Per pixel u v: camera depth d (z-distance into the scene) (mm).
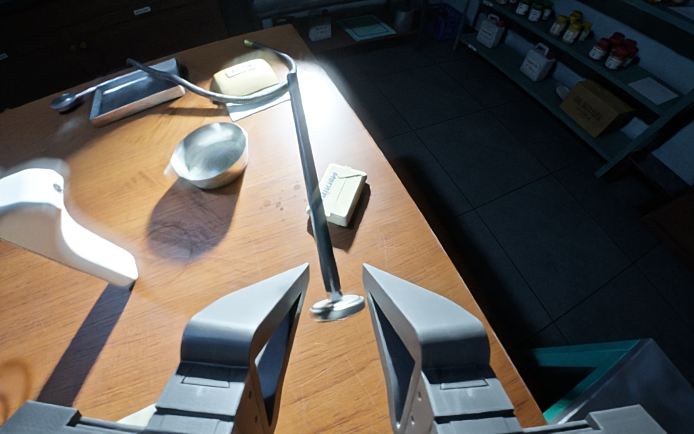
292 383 210
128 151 367
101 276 219
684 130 1100
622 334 917
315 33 1827
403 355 95
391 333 104
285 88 423
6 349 217
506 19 1838
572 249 1132
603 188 1316
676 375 227
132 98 437
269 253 276
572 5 1384
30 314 237
